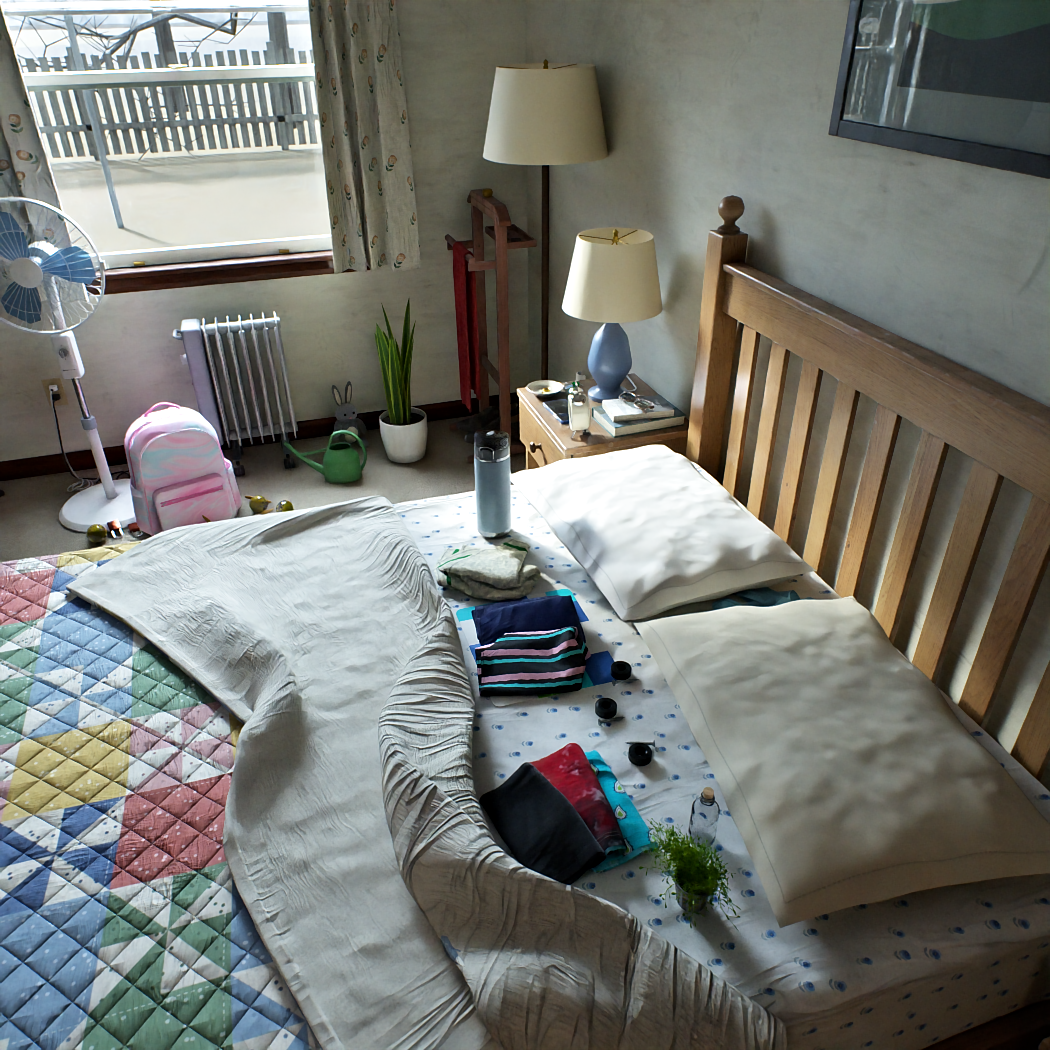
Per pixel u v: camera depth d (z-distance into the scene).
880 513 1.730
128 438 2.917
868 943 1.087
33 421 3.410
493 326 3.794
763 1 1.814
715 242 1.997
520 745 1.394
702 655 1.410
